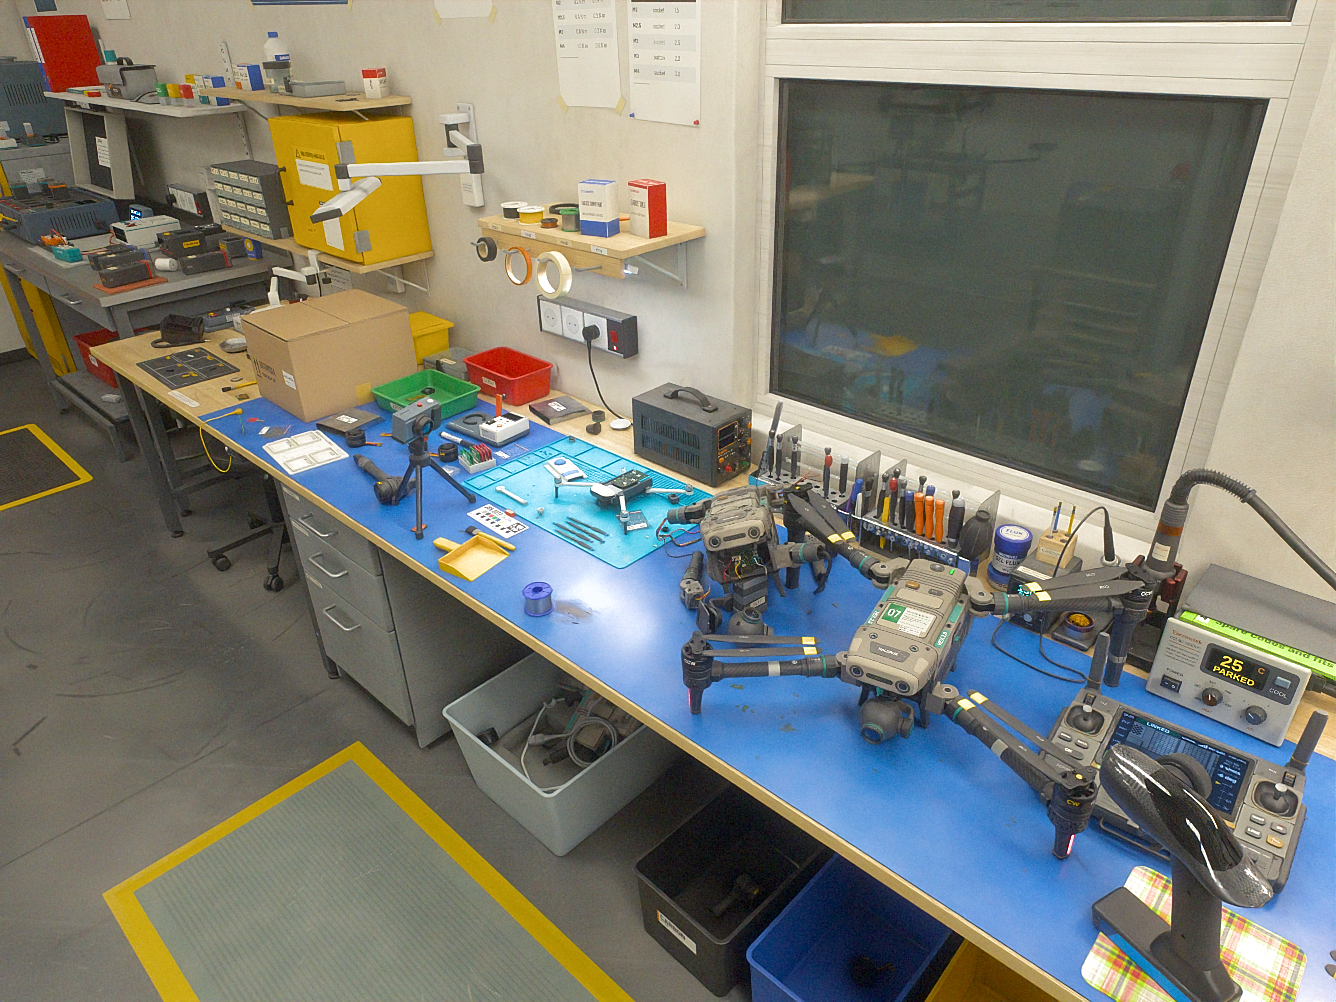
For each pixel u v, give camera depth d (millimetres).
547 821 2015
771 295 2059
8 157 4085
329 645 2532
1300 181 1236
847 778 1295
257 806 2260
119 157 3898
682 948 1818
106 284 3148
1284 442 1368
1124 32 1379
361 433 2323
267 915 1985
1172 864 972
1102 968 1034
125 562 3278
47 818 2245
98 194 4384
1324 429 1325
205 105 3268
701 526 1530
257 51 3106
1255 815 1147
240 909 2000
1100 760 1242
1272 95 1282
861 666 1265
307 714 2549
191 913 1995
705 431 2014
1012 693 1441
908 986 1601
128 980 1864
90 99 3671
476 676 2441
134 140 4230
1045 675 1476
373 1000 1809
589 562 1809
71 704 2613
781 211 1974
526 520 1961
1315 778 1272
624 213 2158
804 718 1404
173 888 2053
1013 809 1239
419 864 2091
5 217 3758
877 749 1343
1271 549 1437
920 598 1369
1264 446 1389
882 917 1933
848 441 2045
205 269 3346
